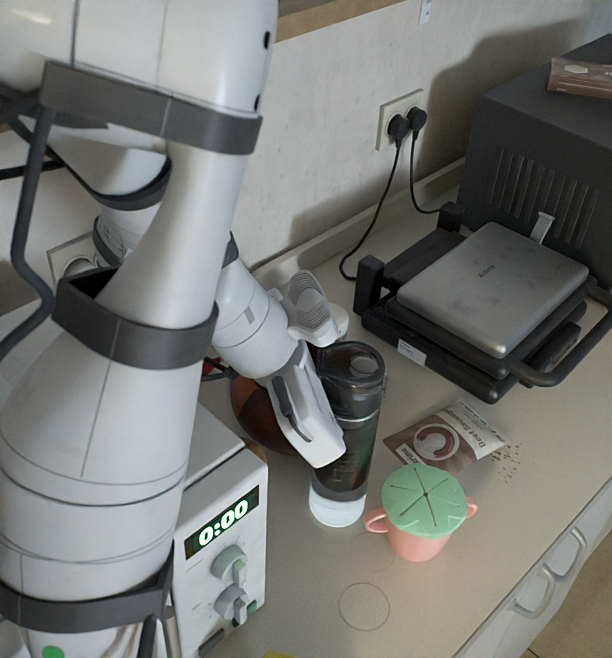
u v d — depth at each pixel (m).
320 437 0.699
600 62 1.395
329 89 1.163
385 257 1.365
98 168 0.401
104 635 0.363
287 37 0.698
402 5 1.187
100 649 0.365
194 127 0.281
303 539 0.924
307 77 1.114
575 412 1.104
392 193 1.450
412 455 1.001
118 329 0.310
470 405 1.080
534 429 1.076
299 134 1.166
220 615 0.747
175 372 0.329
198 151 0.289
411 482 0.886
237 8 0.274
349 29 1.127
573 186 1.214
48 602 0.347
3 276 0.907
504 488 0.996
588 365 1.180
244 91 0.288
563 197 1.239
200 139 0.282
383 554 0.914
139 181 0.427
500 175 1.309
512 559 0.918
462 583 0.891
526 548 0.930
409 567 0.903
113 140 0.308
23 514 0.337
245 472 0.674
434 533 0.842
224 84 0.279
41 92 0.269
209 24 0.271
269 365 0.703
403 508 0.861
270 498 0.967
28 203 0.297
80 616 0.350
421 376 1.144
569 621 1.824
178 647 0.633
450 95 1.422
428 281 1.130
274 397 0.713
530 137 1.233
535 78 1.326
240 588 0.754
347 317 1.149
